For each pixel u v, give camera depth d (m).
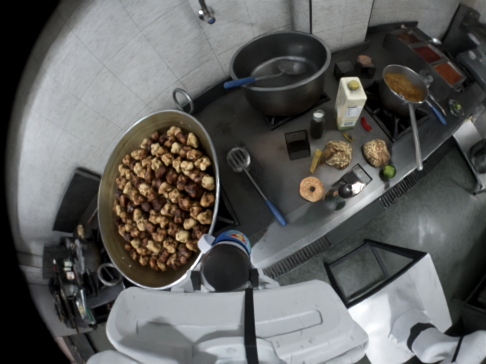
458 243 1.158
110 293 0.443
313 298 0.127
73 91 0.231
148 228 0.424
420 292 0.461
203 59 0.594
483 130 1.453
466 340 0.150
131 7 0.208
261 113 0.717
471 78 0.718
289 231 0.583
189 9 0.366
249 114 0.729
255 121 0.716
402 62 0.771
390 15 0.778
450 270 1.095
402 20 0.847
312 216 0.592
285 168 0.647
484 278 0.813
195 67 0.603
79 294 0.398
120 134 0.578
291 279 1.243
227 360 0.060
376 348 0.409
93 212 0.599
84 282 0.396
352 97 0.484
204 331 0.077
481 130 1.455
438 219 1.256
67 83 0.182
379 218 1.322
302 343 0.080
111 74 0.345
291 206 0.607
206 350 0.057
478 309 0.599
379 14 0.752
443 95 0.646
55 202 0.355
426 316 0.384
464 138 1.330
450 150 1.426
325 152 0.630
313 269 1.255
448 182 1.338
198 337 0.071
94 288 0.335
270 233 0.586
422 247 1.208
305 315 0.109
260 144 0.683
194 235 0.435
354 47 0.758
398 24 0.851
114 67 0.335
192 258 0.438
